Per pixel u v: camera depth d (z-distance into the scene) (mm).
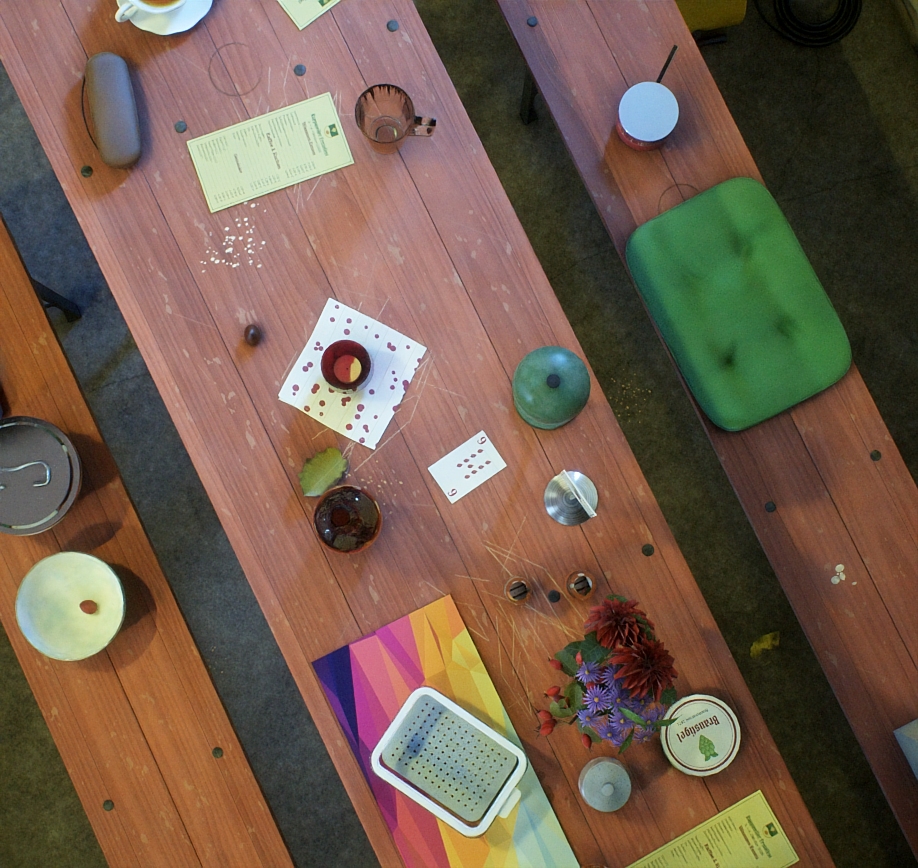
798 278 2708
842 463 2713
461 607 2409
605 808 2321
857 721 2684
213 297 2441
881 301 3215
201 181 2451
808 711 3161
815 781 3152
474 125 3240
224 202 2449
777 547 2704
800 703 3162
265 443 2426
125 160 2422
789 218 3226
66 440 2597
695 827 2385
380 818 2389
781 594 3176
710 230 2712
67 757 2683
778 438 2716
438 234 2448
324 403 2429
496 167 3234
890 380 3204
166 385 2432
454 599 2410
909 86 3244
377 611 2409
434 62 2465
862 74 3245
